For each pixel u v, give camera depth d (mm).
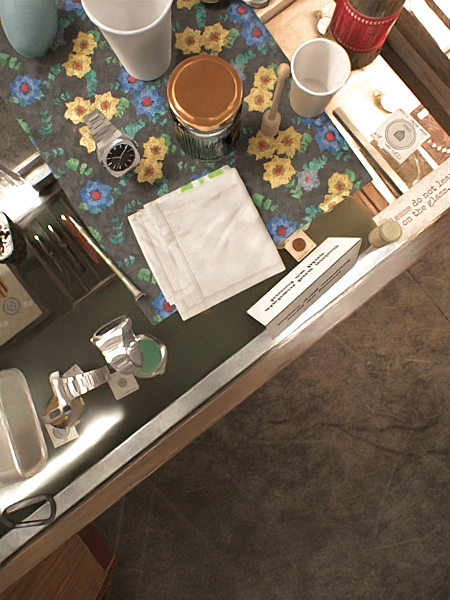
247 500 1319
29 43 425
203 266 435
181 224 439
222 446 1332
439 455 1329
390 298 1367
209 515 1316
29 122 457
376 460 1328
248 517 1315
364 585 1299
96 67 461
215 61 371
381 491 1321
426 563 1304
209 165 453
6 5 408
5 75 461
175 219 439
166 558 1306
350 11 384
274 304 403
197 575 1302
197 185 442
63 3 467
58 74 461
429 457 1328
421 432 1334
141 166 453
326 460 1328
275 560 1305
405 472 1325
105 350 371
